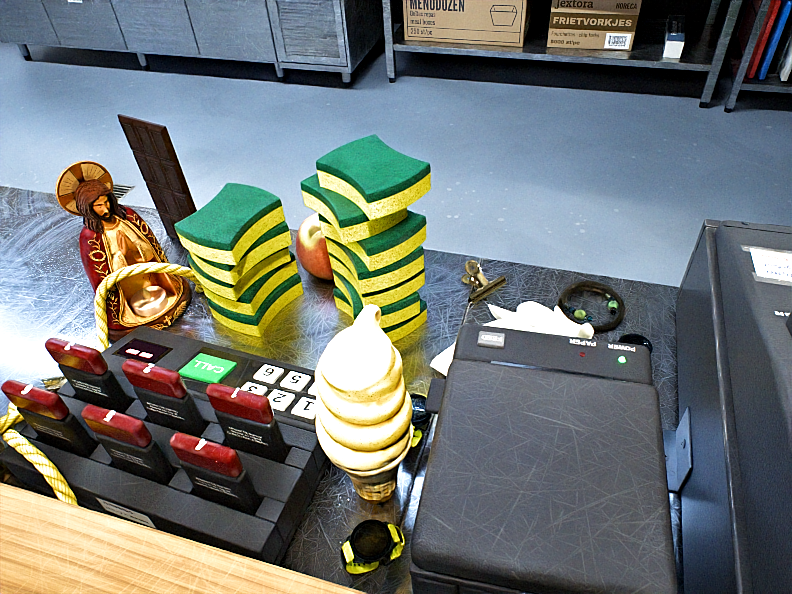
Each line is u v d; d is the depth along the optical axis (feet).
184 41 10.447
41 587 0.864
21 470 1.639
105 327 2.055
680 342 1.931
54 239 2.625
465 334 1.531
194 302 2.287
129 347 1.947
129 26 10.565
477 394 1.346
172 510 1.498
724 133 8.654
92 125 9.913
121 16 10.475
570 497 1.160
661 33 9.696
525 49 9.541
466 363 1.411
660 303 2.149
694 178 7.896
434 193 7.978
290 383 1.802
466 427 1.286
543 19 10.401
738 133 8.633
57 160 9.153
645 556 1.073
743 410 1.303
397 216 1.818
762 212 7.309
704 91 9.028
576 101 9.588
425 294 2.249
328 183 1.817
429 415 1.704
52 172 8.907
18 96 10.885
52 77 11.413
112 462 1.614
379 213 1.696
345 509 1.656
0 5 11.066
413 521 1.621
